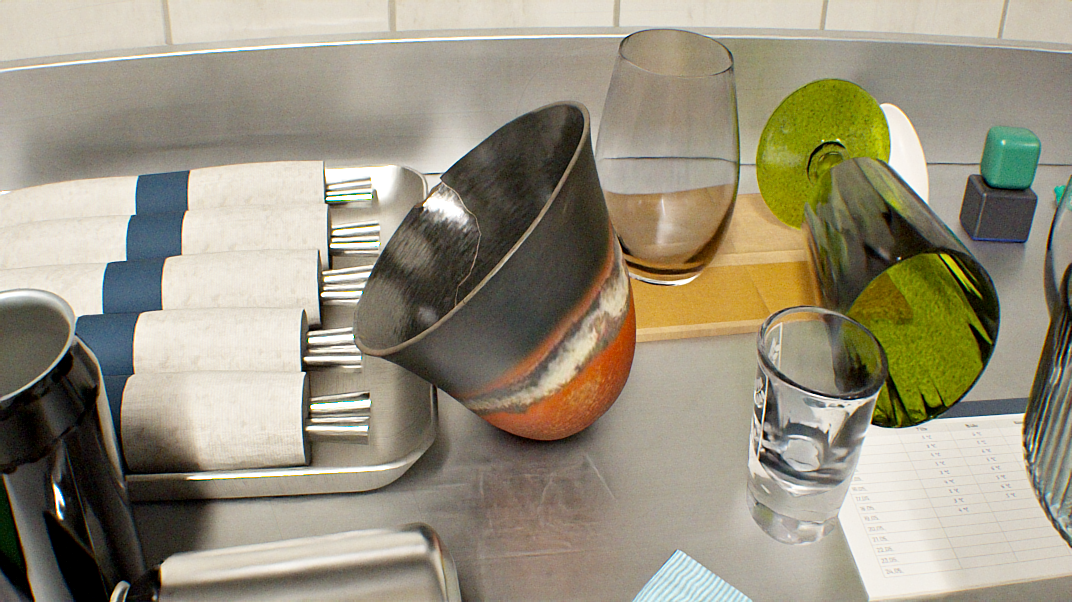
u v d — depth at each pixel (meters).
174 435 0.390
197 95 0.589
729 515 0.410
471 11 0.607
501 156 0.459
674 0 0.618
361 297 0.437
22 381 0.328
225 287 0.464
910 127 0.617
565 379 0.392
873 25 0.639
